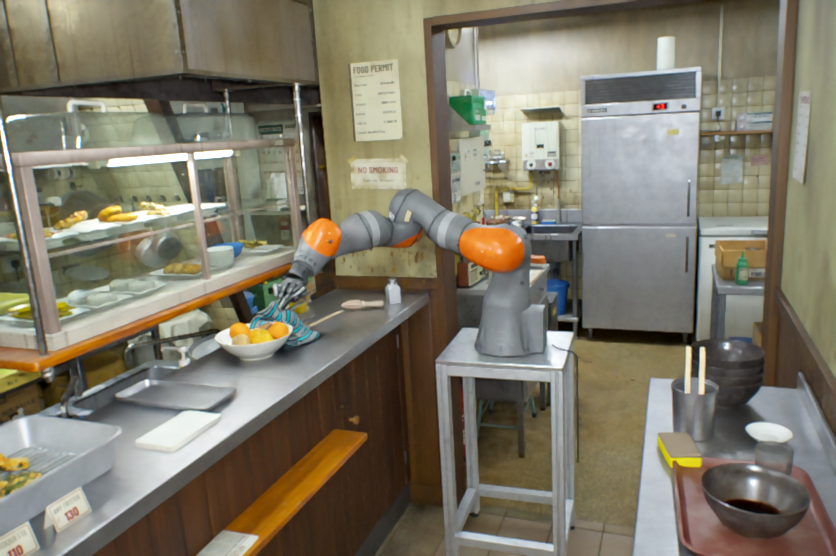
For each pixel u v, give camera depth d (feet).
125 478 4.237
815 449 4.739
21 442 4.623
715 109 15.657
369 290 8.949
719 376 5.307
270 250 8.048
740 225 14.523
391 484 8.736
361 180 8.652
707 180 16.165
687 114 14.013
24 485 3.919
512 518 8.938
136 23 6.285
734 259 10.644
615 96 14.489
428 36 7.873
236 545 5.175
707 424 4.918
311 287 17.975
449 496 7.761
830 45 5.079
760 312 14.450
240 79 7.186
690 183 14.159
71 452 4.534
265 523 5.484
